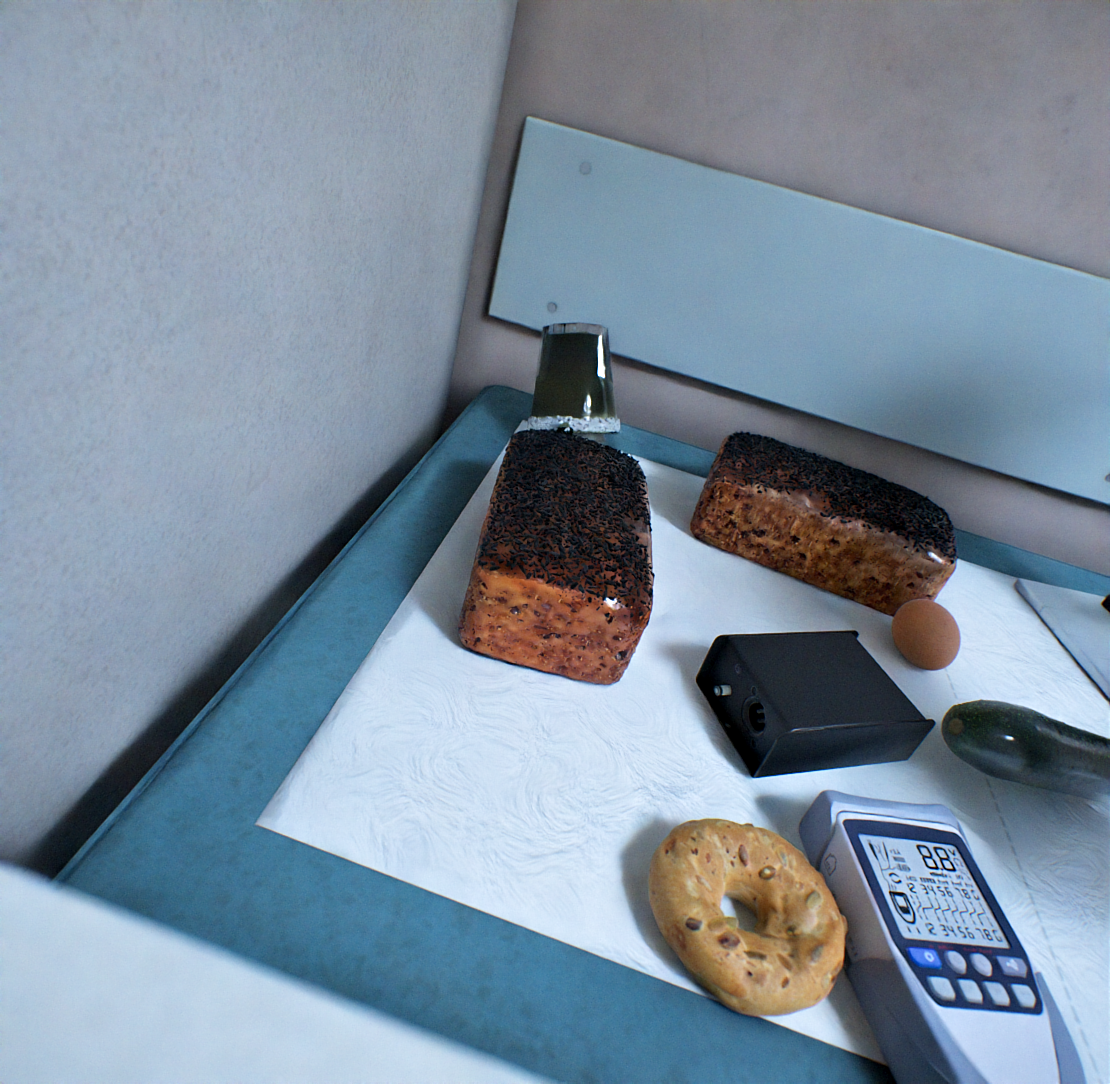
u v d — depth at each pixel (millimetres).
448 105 580
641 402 819
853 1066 296
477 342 831
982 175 642
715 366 768
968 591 650
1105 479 730
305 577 604
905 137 642
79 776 380
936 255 669
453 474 618
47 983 94
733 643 442
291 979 277
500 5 622
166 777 335
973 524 796
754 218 690
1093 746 429
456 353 844
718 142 678
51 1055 88
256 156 358
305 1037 96
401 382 685
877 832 354
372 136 471
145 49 272
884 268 685
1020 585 669
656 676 464
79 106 252
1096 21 575
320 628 433
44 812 361
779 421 792
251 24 324
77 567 327
